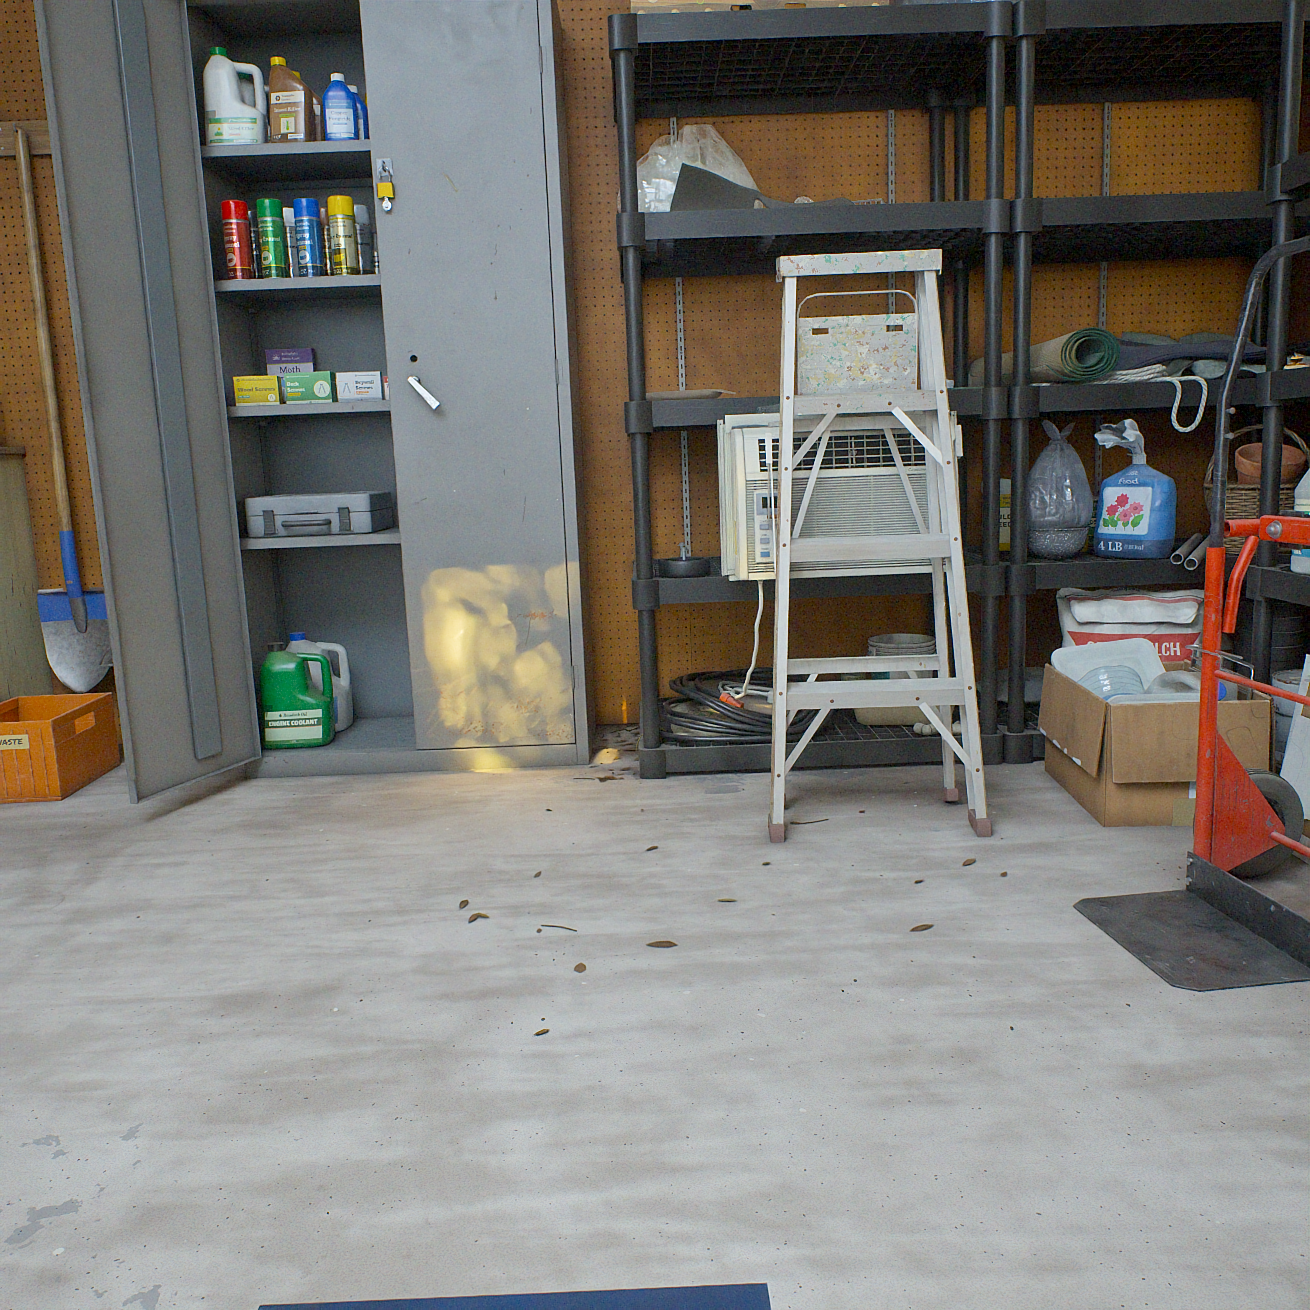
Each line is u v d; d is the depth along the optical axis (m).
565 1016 1.658
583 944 1.903
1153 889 2.039
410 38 2.709
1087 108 3.181
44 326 3.168
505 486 2.894
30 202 3.117
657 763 2.857
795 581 2.787
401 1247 1.179
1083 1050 1.509
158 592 2.670
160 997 1.767
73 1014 1.722
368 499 2.991
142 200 2.576
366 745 3.088
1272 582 2.488
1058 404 2.723
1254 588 2.558
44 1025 1.690
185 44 2.690
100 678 3.324
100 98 2.476
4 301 3.223
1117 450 3.346
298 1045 1.604
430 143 2.750
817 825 2.461
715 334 3.271
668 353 3.278
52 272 3.212
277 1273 1.147
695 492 3.347
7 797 2.866
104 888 2.248
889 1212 1.204
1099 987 1.681
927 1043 1.543
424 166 2.759
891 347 2.461
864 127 3.180
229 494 2.874
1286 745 2.499
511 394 2.855
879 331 2.454
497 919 2.021
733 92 3.074
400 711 3.428
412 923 2.018
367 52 2.713
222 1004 1.736
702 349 3.277
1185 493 3.370
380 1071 1.526
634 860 2.291
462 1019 1.661
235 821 2.649
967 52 2.857
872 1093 1.428
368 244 2.974
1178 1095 1.397
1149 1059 1.481
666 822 2.521
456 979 1.791
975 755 2.356
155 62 2.616
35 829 2.646
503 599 2.943
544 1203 1.241
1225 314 3.283
